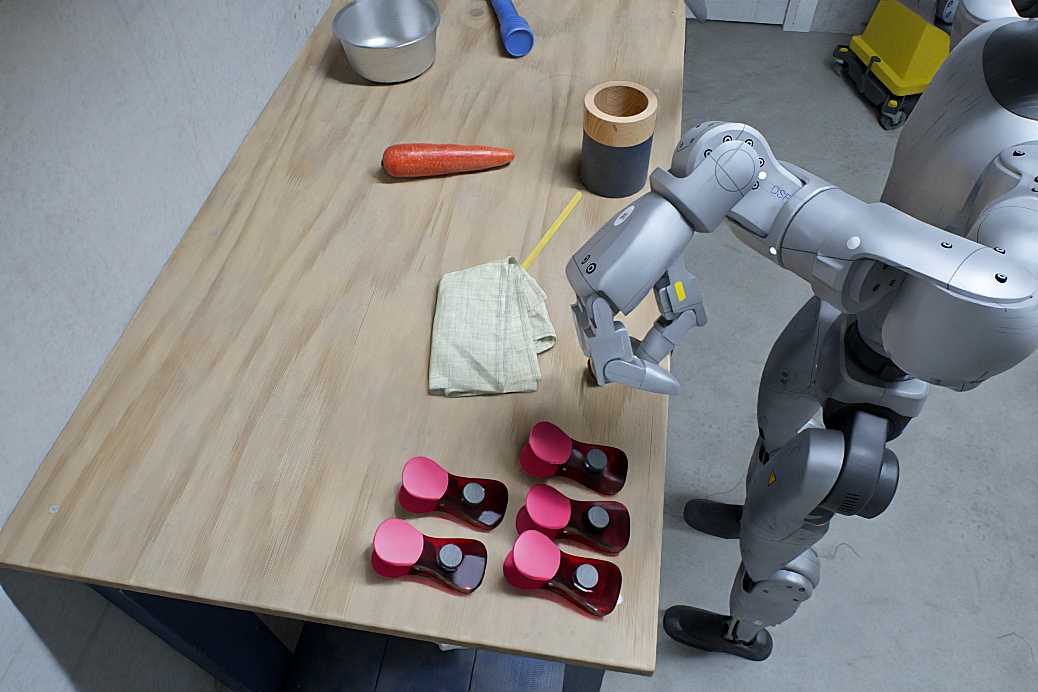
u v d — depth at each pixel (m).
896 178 0.668
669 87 1.000
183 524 0.623
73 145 0.661
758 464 1.286
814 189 0.456
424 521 0.620
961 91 0.602
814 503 0.864
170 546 0.611
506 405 0.690
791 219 0.457
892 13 2.261
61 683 0.723
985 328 0.380
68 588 0.720
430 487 0.604
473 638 0.560
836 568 1.481
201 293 0.786
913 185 0.632
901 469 1.613
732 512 1.505
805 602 1.441
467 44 1.079
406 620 0.570
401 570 0.589
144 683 0.868
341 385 0.708
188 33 0.812
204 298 0.782
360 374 0.716
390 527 0.576
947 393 1.732
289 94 1.012
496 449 0.661
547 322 0.731
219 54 0.877
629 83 0.825
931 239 0.403
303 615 0.576
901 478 1.599
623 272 0.464
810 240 0.445
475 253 0.813
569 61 1.045
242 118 0.948
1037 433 1.659
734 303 1.919
